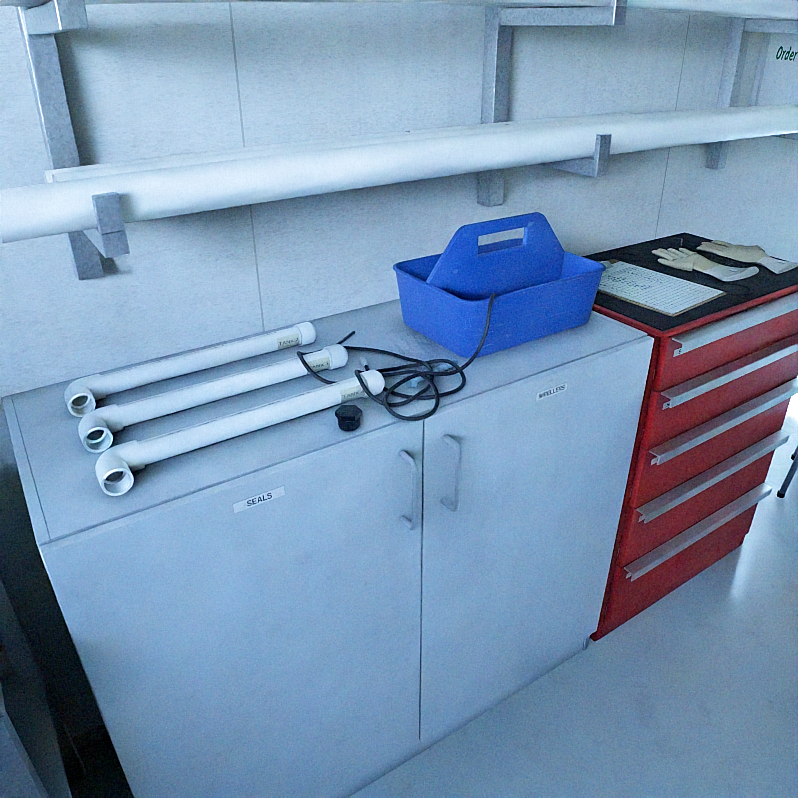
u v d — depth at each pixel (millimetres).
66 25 677
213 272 1223
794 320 1616
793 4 1340
